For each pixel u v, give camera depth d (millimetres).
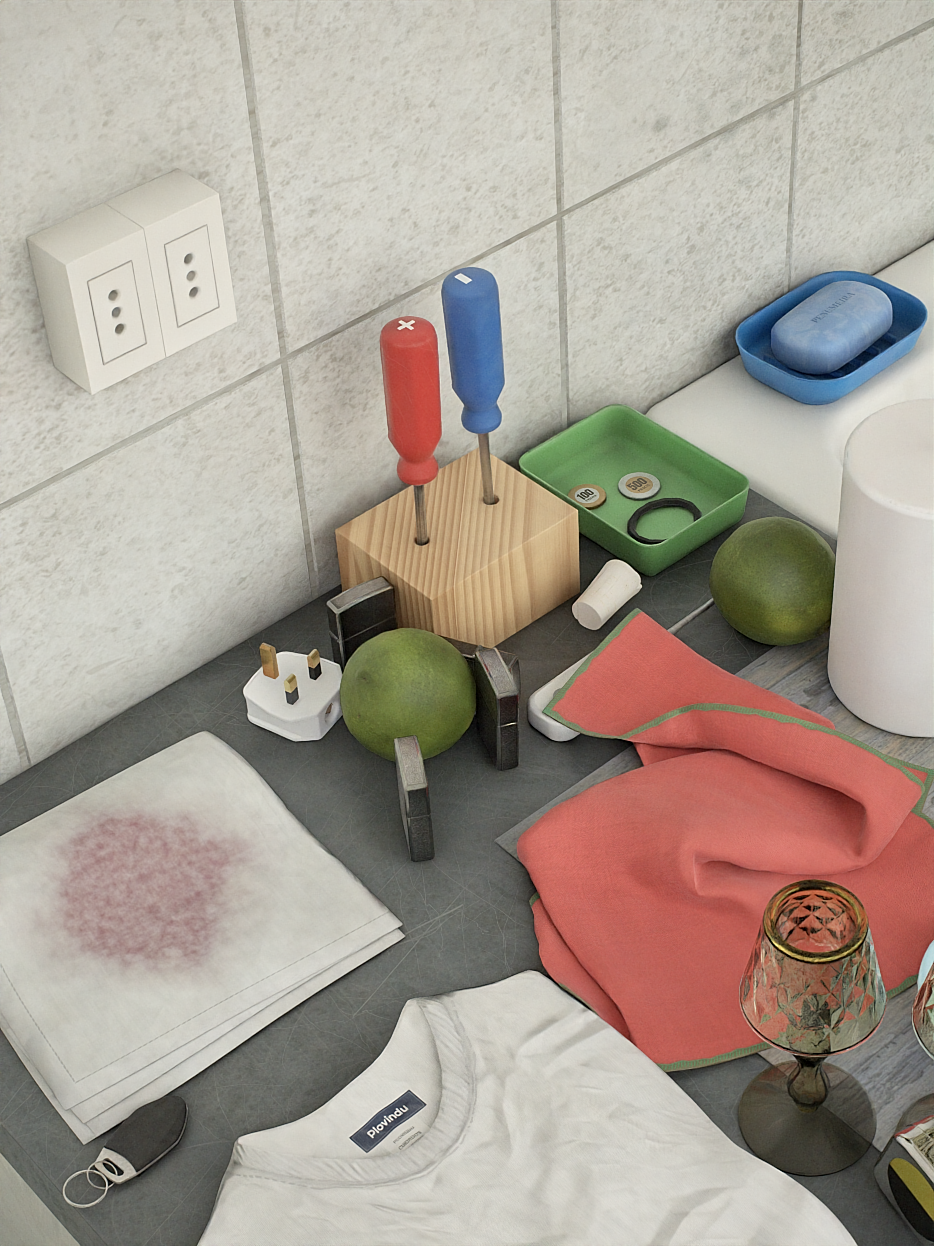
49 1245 1082
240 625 1263
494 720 1157
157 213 1036
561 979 1048
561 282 1307
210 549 1215
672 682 1198
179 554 1200
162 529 1182
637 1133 966
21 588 1134
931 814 1137
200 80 1050
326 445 1237
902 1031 1035
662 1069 1019
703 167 1343
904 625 1125
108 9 995
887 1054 1025
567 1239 934
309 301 1172
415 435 1164
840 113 1410
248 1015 1060
